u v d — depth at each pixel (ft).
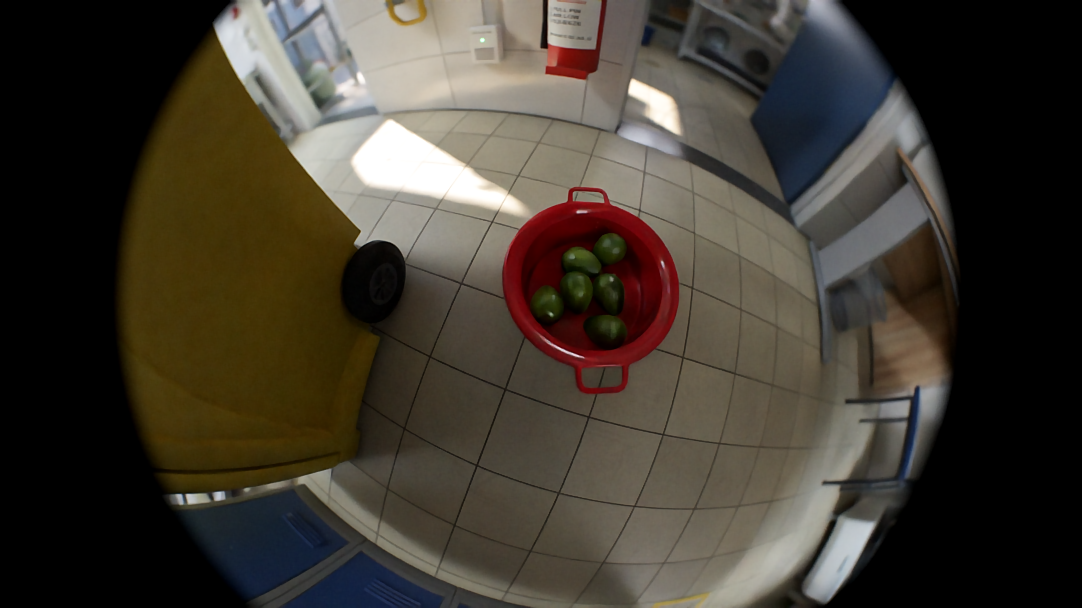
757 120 3.054
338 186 2.489
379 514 1.273
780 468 1.262
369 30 1.395
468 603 0.835
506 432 1.592
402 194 2.331
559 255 2.027
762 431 1.454
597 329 1.614
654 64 4.080
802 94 1.350
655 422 1.587
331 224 1.091
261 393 0.672
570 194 1.754
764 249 2.105
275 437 0.686
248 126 0.317
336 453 1.198
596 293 1.722
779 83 1.879
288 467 0.697
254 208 0.538
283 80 1.811
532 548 1.248
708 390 1.643
